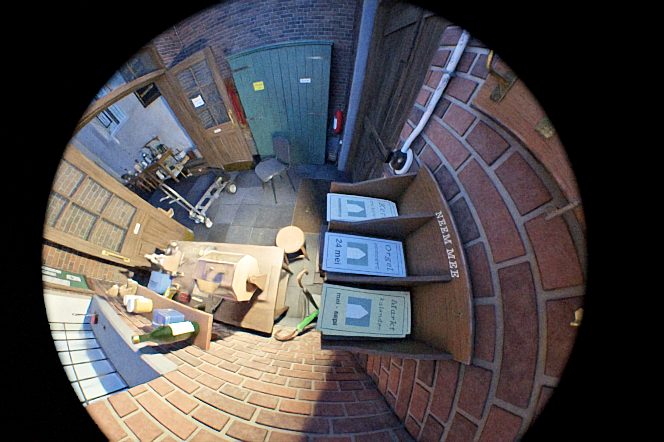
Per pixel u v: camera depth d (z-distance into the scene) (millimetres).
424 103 152
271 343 638
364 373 402
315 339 793
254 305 748
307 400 262
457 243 147
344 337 237
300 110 1291
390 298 241
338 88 1160
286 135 1691
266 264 832
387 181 277
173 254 804
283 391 284
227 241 1744
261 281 709
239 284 531
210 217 1897
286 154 1439
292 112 1319
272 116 1363
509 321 59
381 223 254
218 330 646
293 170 2217
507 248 73
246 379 307
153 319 312
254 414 183
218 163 2045
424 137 198
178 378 190
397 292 246
